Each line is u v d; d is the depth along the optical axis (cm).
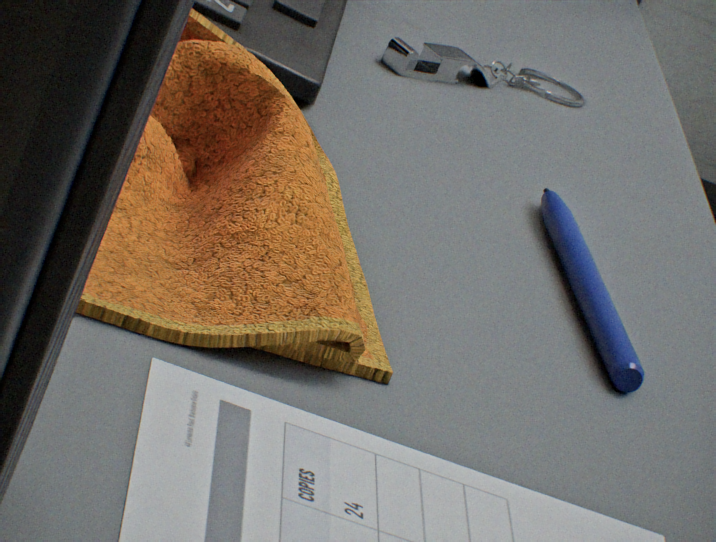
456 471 49.5
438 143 71.9
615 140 81.2
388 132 70.8
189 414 46.8
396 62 77.5
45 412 44.4
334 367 52.0
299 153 55.7
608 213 72.4
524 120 78.7
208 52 57.4
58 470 42.4
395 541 45.3
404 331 56.0
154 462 44.2
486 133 75.2
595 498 51.3
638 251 70.0
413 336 55.9
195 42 57.4
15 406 23.8
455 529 46.9
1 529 39.6
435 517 47.0
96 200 22.7
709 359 63.4
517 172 72.5
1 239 20.5
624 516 51.0
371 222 62.4
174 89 57.4
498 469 50.6
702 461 56.0
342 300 51.7
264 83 57.2
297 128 56.4
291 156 55.4
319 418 49.2
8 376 23.7
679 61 310.7
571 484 51.5
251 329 50.2
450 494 48.3
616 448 54.6
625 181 76.8
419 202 65.7
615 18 101.1
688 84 312.1
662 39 309.4
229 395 48.4
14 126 20.0
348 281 52.9
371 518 45.8
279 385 50.1
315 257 52.8
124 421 45.4
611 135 81.6
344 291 52.1
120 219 54.1
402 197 65.5
